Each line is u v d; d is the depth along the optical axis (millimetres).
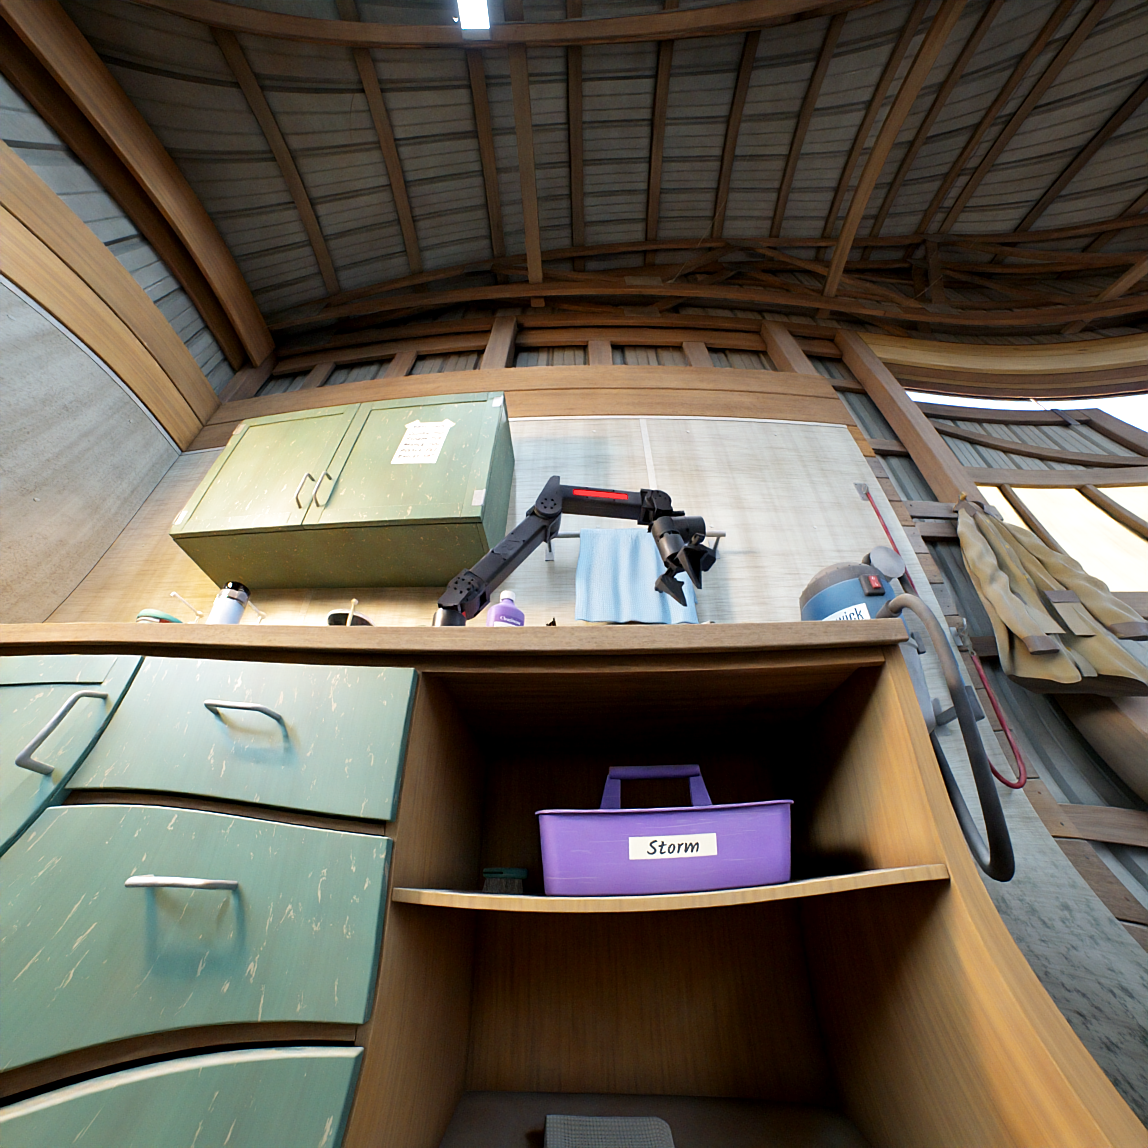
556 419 2023
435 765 759
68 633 734
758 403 2110
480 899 533
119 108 1856
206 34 1987
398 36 1701
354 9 2000
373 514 1274
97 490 1658
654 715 957
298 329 3051
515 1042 807
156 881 476
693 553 921
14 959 481
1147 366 2528
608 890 604
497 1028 822
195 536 1296
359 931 484
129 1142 404
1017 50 3105
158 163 1952
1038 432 2550
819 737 924
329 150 2311
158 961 466
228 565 1421
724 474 1799
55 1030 447
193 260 2251
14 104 1749
